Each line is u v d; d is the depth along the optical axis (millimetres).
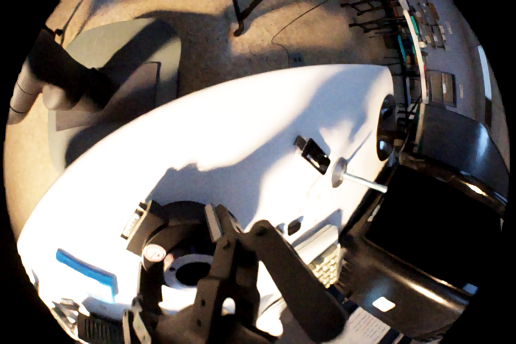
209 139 118
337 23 957
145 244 77
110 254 87
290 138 158
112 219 87
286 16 722
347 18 1017
